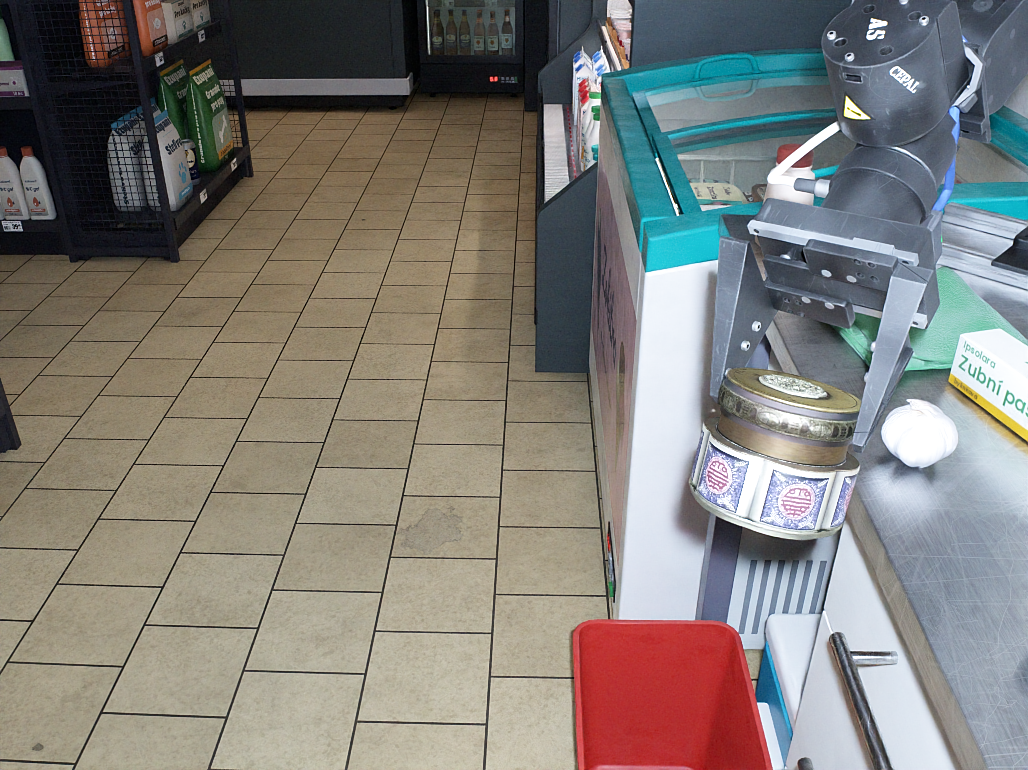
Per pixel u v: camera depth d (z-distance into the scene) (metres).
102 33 2.931
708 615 1.357
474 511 2.017
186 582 1.816
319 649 1.665
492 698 1.570
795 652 1.205
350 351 2.658
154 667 1.623
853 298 0.529
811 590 1.461
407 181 4.018
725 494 0.521
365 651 1.662
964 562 0.564
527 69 4.977
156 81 3.838
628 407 1.381
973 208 1.072
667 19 2.027
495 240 3.410
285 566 1.860
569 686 1.593
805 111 1.592
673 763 1.441
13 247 3.282
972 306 0.837
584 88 3.072
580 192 2.233
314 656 1.651
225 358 2.621
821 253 0.504
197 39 3.489
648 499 1.375
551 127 3.448
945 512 0.607
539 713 1.542
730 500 0.519
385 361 2.606
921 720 0.604
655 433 1.316
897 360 0.518
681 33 2.042
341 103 5.082
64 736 1.490
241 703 1.556
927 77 0.486
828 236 0.512
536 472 2.144
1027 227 0.973
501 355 2.637
